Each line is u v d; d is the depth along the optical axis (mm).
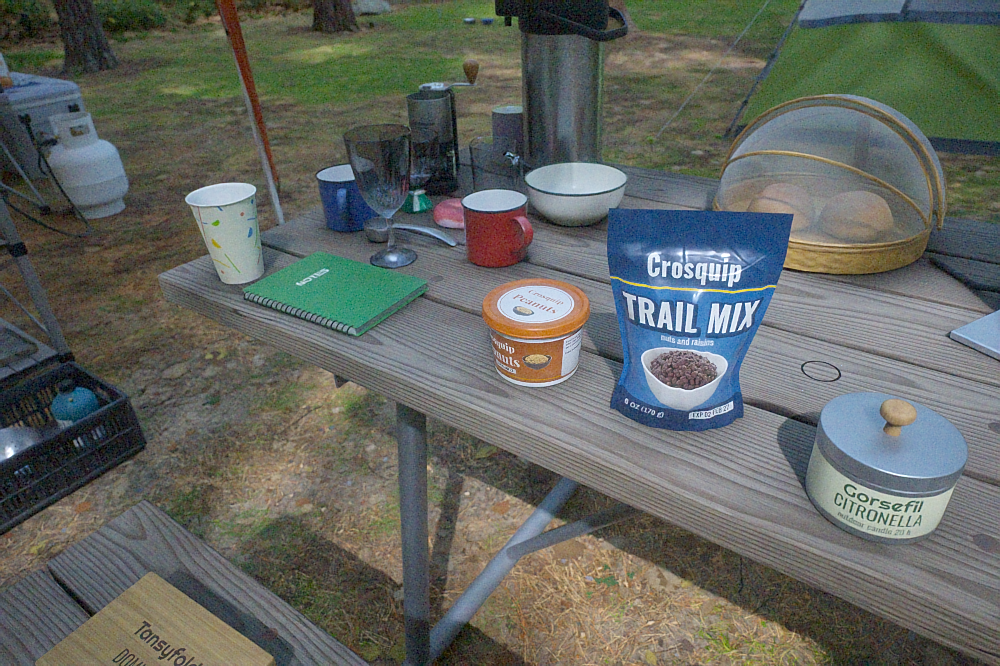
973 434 558
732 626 1236
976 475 522
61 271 2702
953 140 3588
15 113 3564
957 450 449
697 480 524
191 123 4820
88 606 813
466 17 10022
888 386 619
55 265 2749
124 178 3257
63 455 1715
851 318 725
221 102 5415
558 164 1041
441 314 766
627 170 1188
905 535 457
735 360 545
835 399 501
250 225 827
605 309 762
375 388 697
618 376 648
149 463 1683
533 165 1150
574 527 1175
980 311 732
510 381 645
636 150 3836
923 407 489
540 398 623
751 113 3964
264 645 756
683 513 520
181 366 2059
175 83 6217
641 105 4781
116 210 3271
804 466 533
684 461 543
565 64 1043
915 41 3651
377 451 1684
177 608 743
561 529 1206
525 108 1119
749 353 674
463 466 1629
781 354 670
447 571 1364
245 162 3926
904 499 441
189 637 711
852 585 457
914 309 736
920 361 652
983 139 3539
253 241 840
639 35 7753
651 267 522
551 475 1589
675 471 533
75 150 3060
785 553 479
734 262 510
